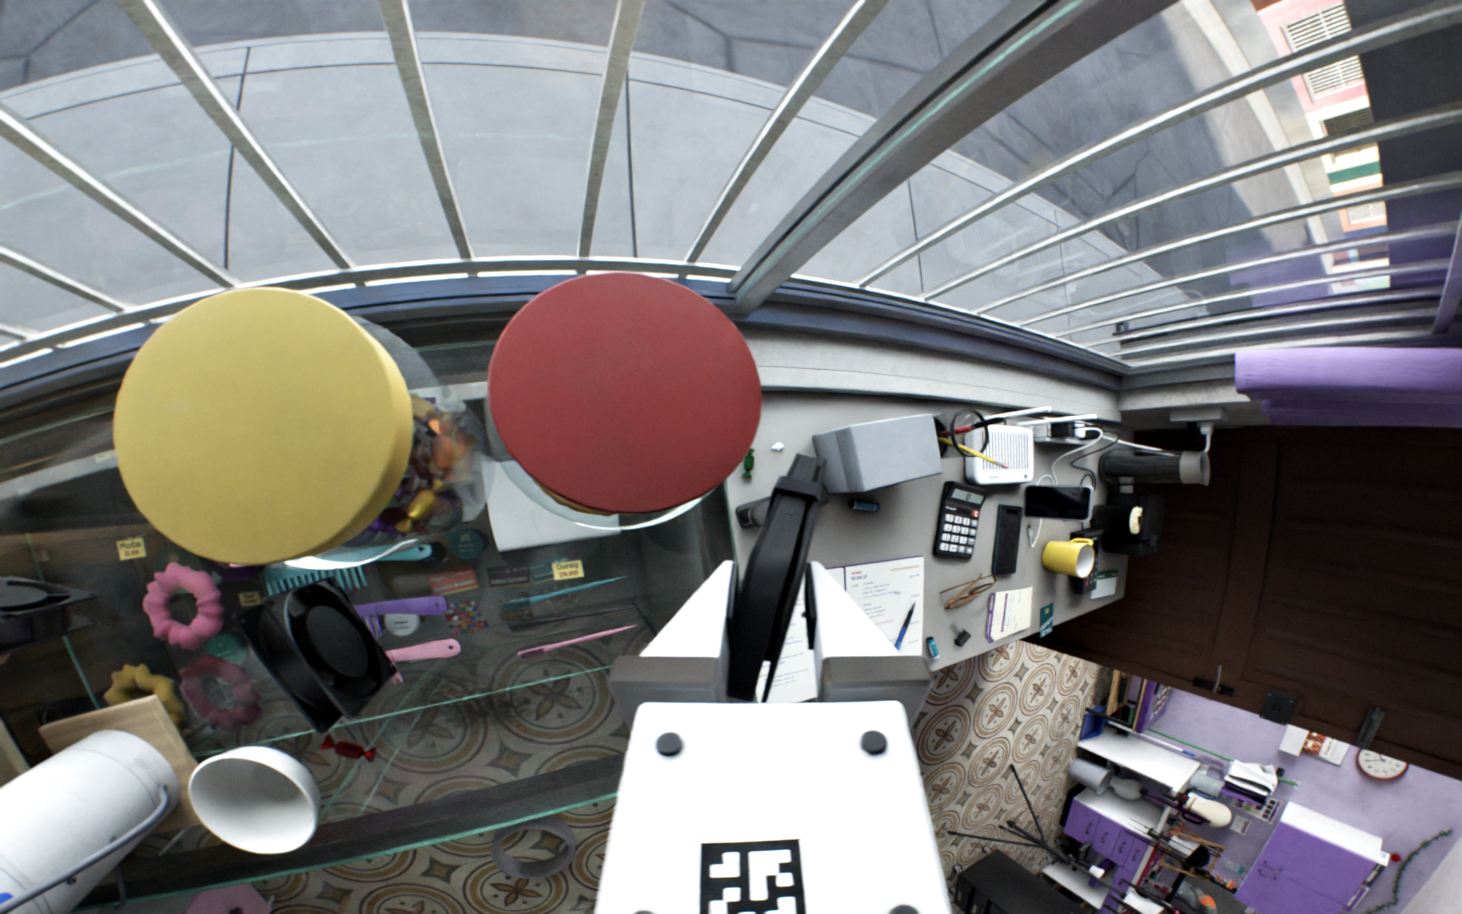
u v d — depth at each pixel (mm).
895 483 581
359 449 117
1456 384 257
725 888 71
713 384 170
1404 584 741
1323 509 899
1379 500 763
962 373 685
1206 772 2482
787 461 605
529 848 1303
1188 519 1272
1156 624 1454
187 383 80
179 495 87
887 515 707
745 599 140
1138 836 2608
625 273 142
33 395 139
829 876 73
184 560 414
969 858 2692
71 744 142
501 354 131
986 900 2284
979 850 2727
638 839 77
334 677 209
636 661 113
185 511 90
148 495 81
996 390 731
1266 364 450
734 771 90
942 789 2288
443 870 1168
